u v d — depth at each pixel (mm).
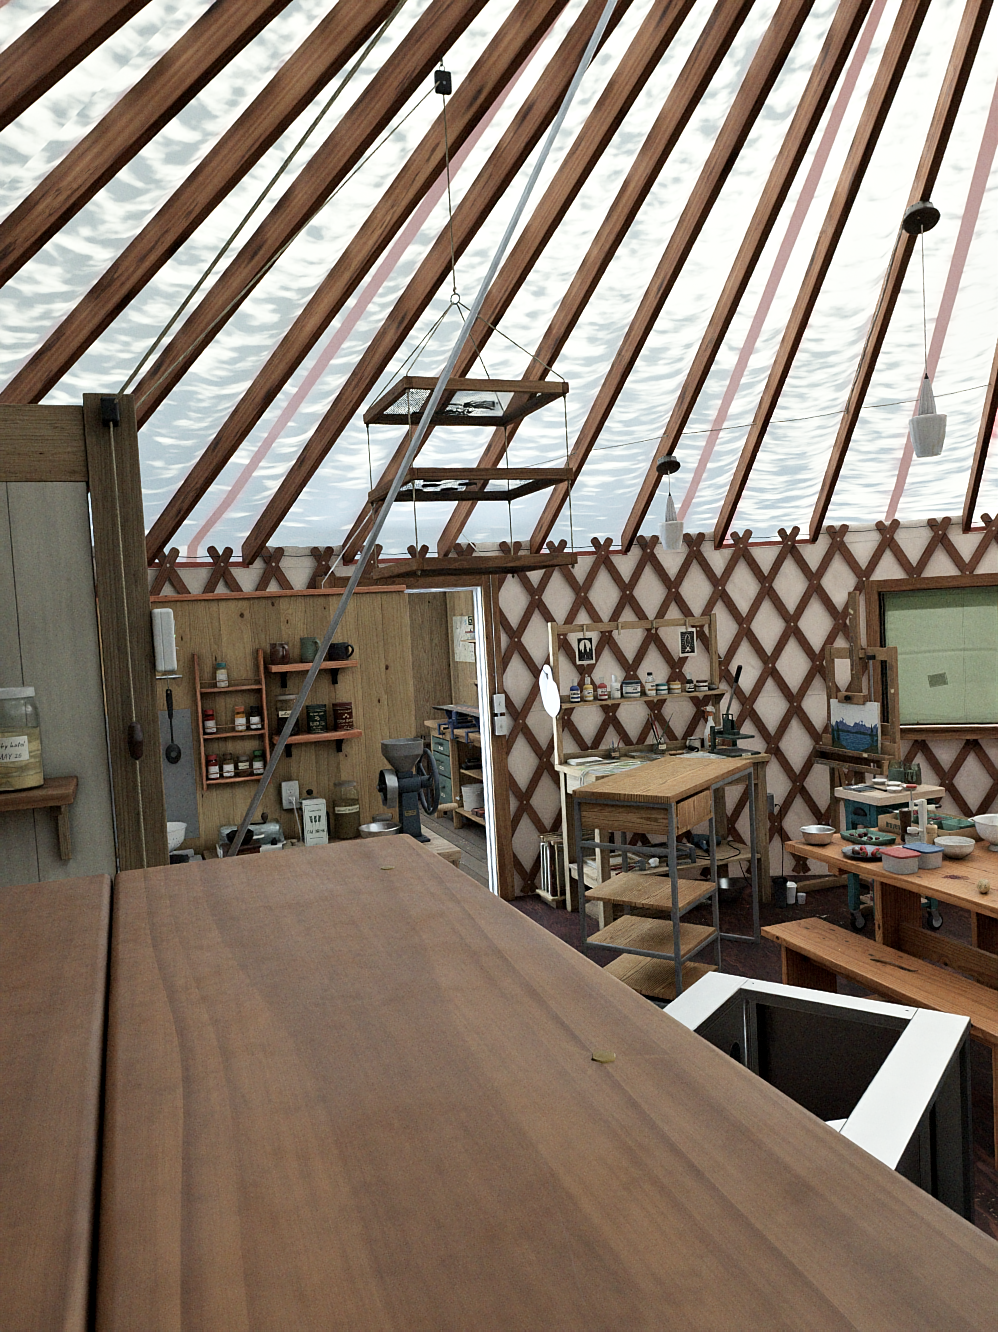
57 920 401
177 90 2518
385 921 375
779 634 6380
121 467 1807
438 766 8767
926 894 3550
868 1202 184
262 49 2604
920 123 3419
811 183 3640
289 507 4988
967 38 3023
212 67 2472
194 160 2905
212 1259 178
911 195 3706
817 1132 210
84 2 2243
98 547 1798
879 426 5179
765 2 2957
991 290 4184
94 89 2507
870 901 5229
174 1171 208
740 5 2840
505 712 6264
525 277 3747
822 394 4903
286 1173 205
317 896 415
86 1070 260
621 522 6163
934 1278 163
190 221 2970
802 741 6403
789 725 6407
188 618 4049
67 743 1805
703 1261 170
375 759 4351
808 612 6350
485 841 7927
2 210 2779
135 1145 220
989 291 4189
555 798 6365
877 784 5331
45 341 3432
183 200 2980
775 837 6464
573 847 5907
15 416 1755
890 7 3018
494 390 2560
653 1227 181
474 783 8531
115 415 1754
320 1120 226
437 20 2681
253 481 4823
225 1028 282
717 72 3160
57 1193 202
